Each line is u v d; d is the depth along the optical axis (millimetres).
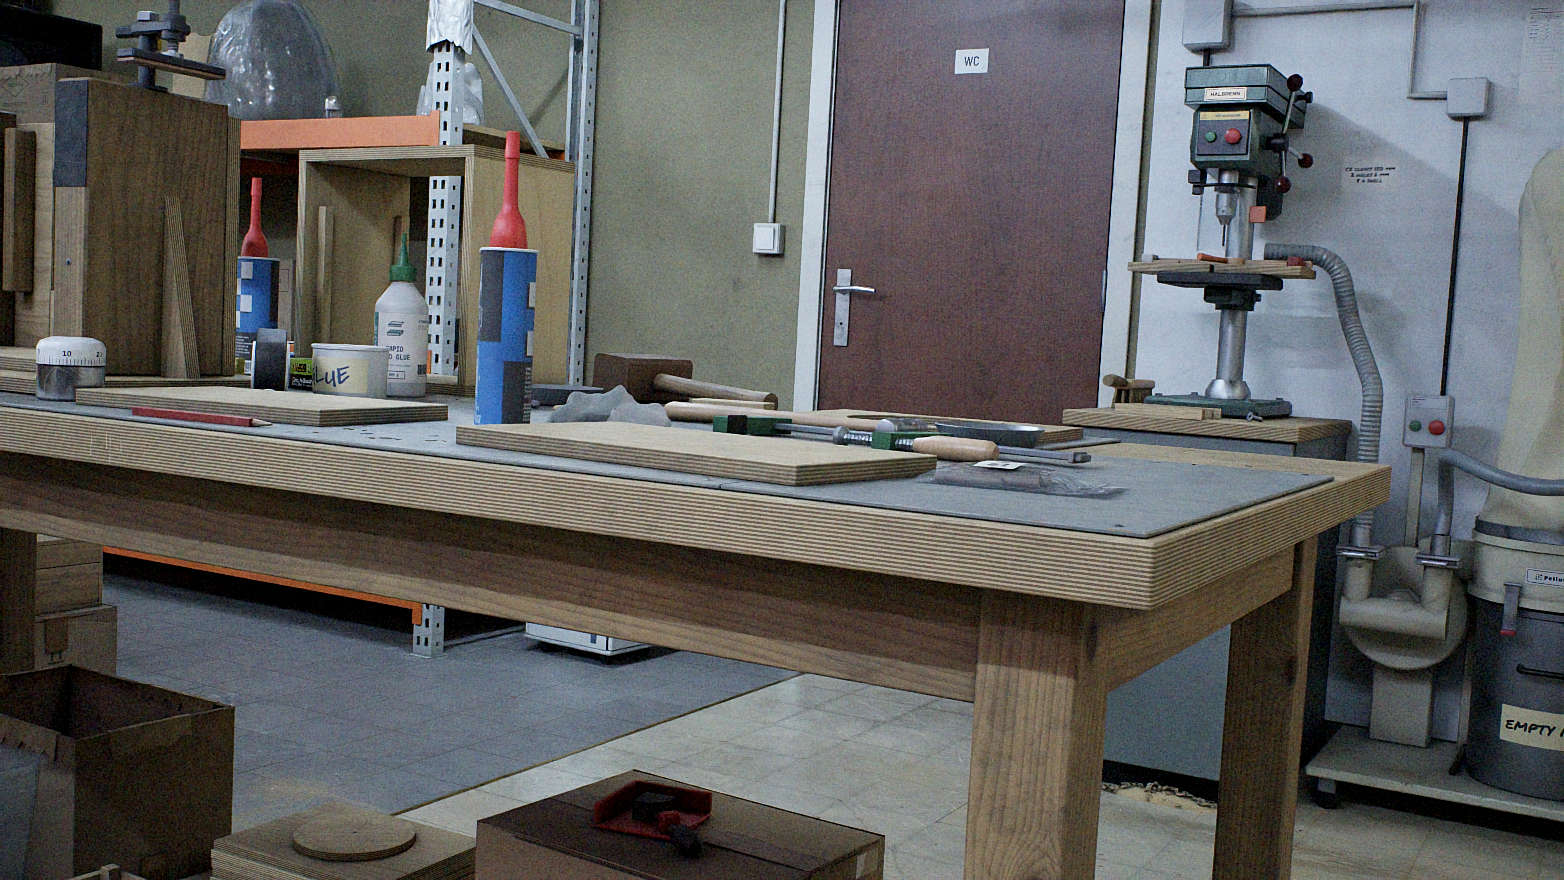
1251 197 3305
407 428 1359
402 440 1229
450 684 3726
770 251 4115
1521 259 3003
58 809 2228
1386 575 3188
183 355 1669
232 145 1747
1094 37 3681
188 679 3636
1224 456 1635
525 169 1991
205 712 2392
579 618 1159
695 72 4256
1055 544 892
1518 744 2936
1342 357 3420
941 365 3916
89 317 1606
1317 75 3424
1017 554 904
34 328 1935
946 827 2834
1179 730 3043
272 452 1221
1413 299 3341
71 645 3087
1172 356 3613
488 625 4462
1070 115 3718
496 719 3425
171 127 1674
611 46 4397
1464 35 3270
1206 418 3042
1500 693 2965
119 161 1622
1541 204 2919
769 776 3099
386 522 1256
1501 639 2964
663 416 1454
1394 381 3367
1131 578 870
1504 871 2755
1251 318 3517
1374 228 3376
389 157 1999
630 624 1135
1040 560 897
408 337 1832
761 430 1503
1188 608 1214
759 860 1748
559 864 1757
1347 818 3025
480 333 1356
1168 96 3594
